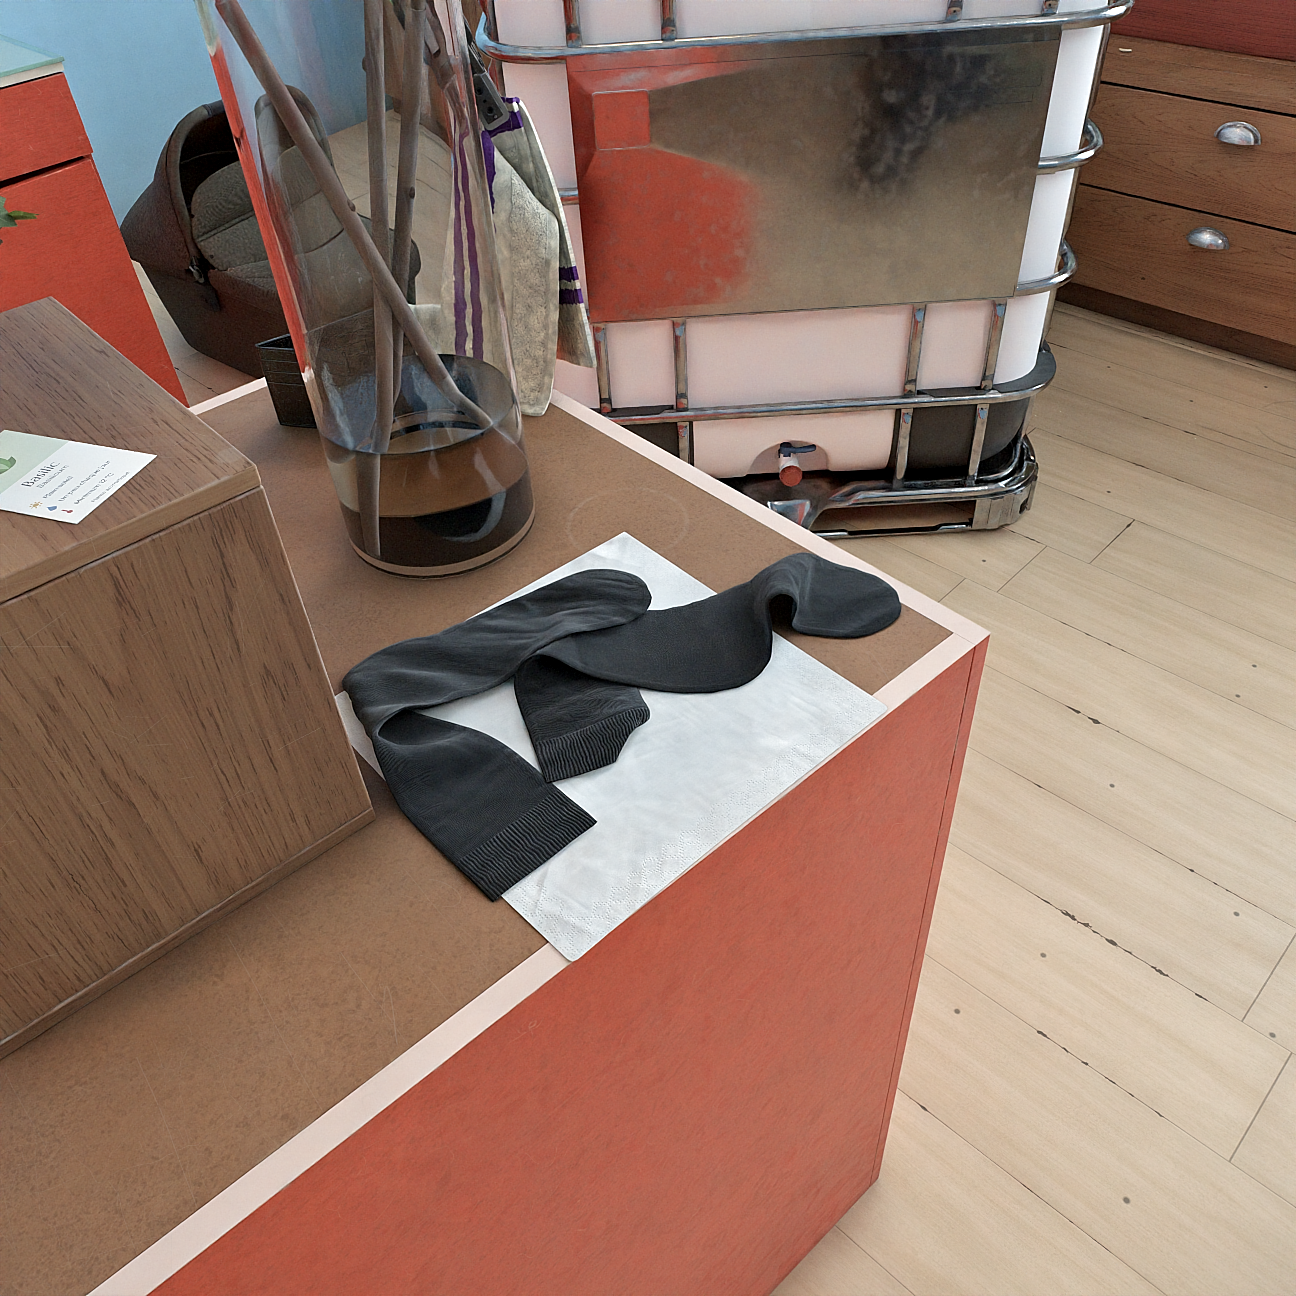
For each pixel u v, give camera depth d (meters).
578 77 1.700
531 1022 0.603
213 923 0.631
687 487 0.922
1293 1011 1.509
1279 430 2.534
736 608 0.801
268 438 1.017
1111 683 1.979
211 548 0.514
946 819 0.899
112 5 3.378
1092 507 2.362
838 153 1.783
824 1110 1.070
